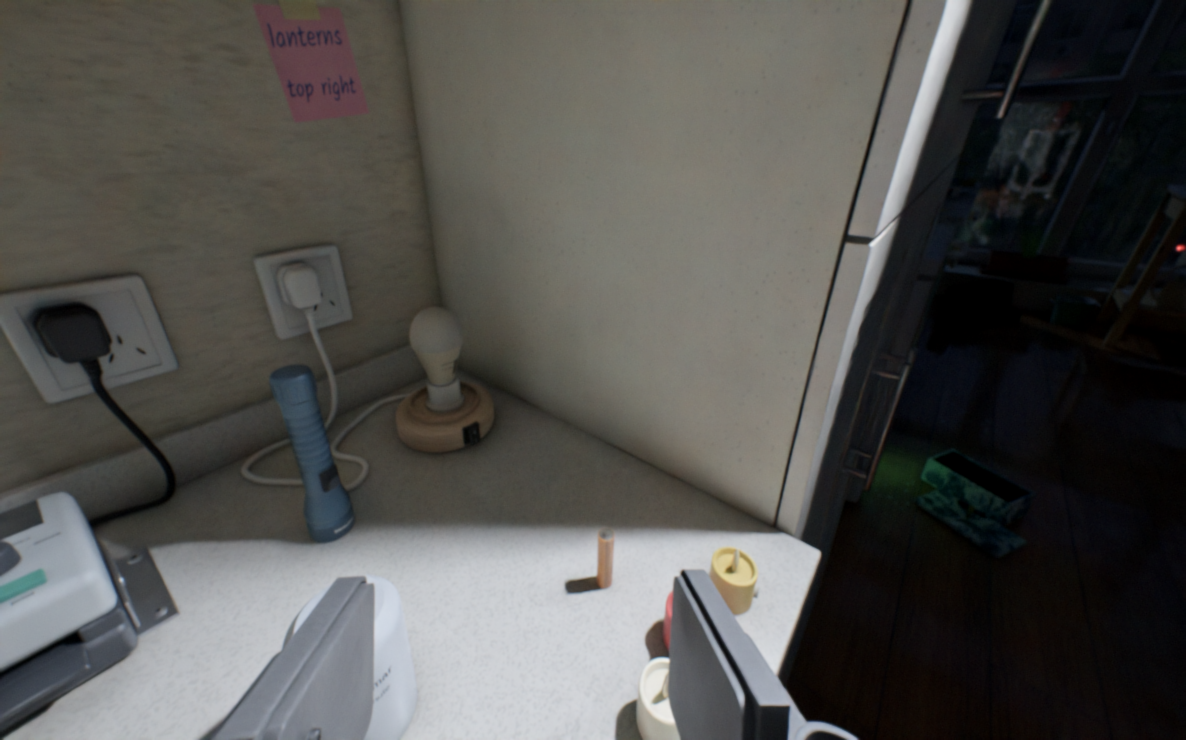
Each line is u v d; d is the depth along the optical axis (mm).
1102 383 2632
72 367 427
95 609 335
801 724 83
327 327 587
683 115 395
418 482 510
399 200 618
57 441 439
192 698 332
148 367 463
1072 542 1686
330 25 514
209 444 514
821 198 352
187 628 373
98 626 337
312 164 531
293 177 520
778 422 428
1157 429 2276
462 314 686
